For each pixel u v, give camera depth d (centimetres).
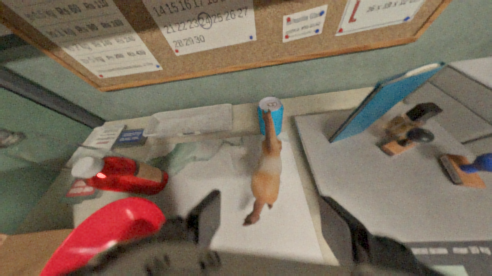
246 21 28.8
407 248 5.1
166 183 36.0
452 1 28.2
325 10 27.8
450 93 30.3
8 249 24.8
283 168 34.2
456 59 40.0
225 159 38.1
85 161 22.7
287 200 30.0
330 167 27.5
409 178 24.4
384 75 44.0
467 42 35.8
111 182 24.2
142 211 28.0
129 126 52.9
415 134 22.8
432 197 22.4
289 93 49.1
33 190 42.4
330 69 41.1
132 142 45.5
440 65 16.9
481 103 26.3
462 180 21.8
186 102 50.8
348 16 28.8
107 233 27.5
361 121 24.1
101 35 29.9
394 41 33.4
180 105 52.1
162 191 35.4
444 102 31.5
